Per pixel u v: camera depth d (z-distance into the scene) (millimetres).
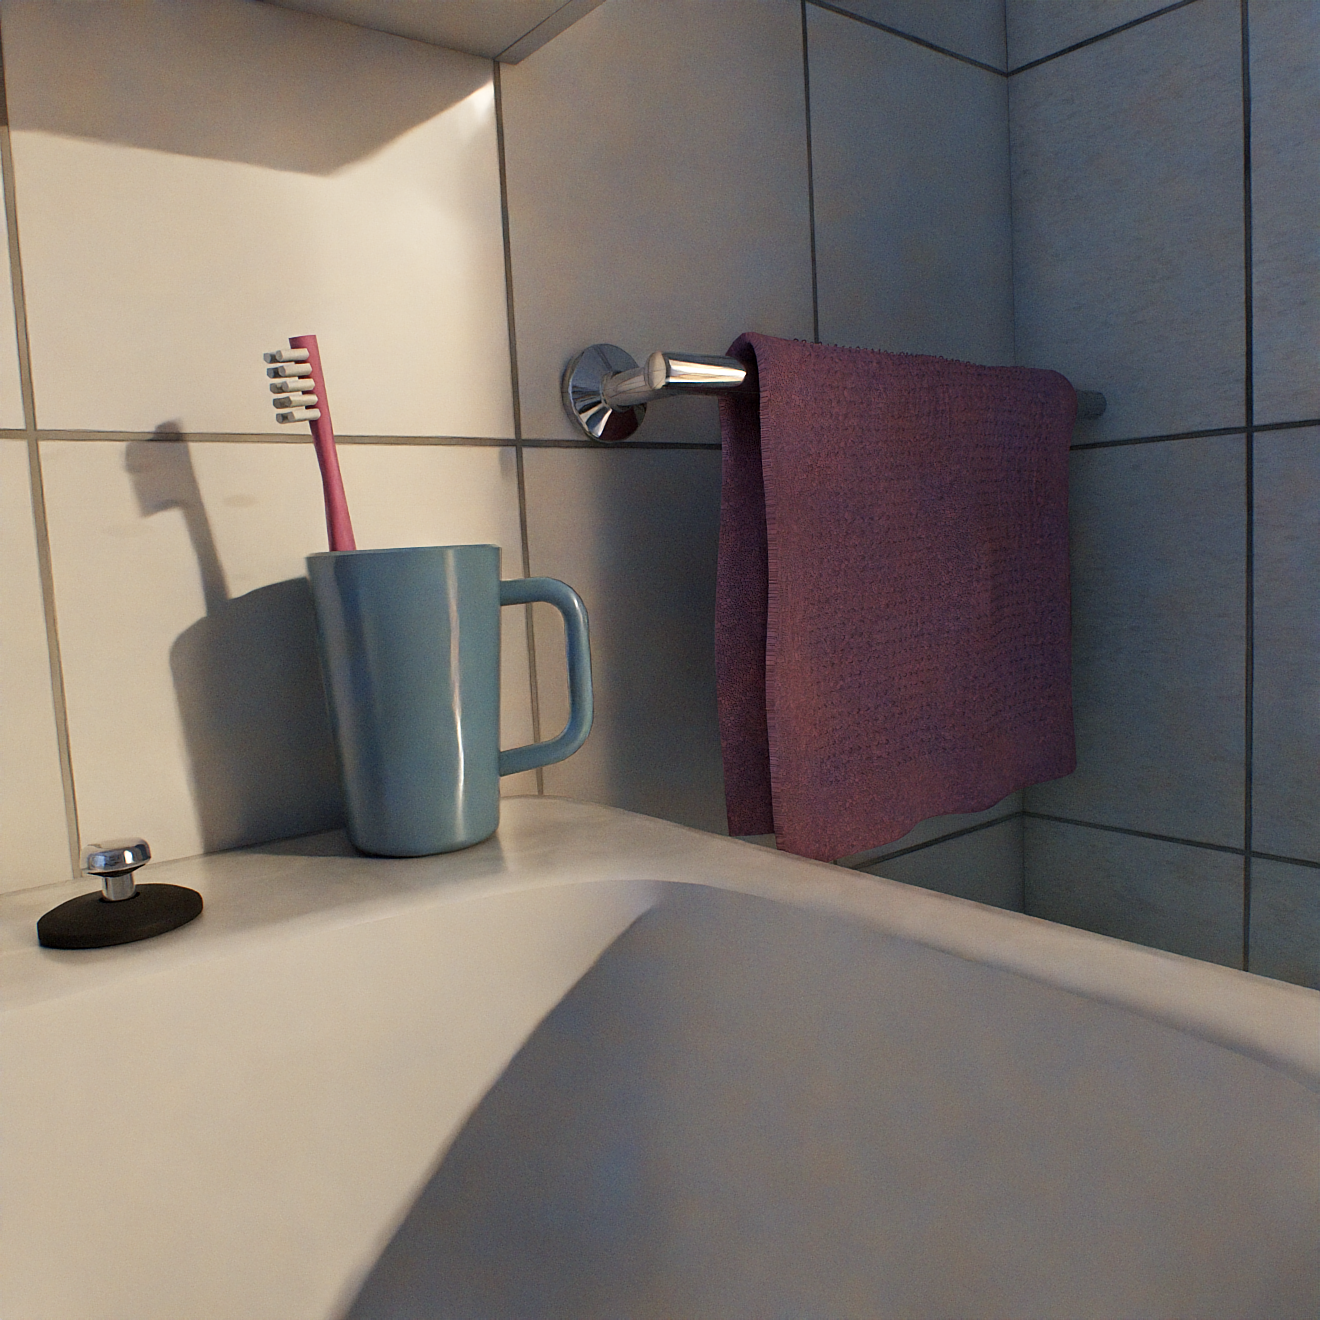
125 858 335
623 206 537
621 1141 371
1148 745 695
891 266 661
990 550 586
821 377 512
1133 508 687
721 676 530
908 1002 306
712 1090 360
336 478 399
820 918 334
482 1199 359
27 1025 290
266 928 335
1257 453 625
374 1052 347
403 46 463
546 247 511
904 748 556
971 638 577
